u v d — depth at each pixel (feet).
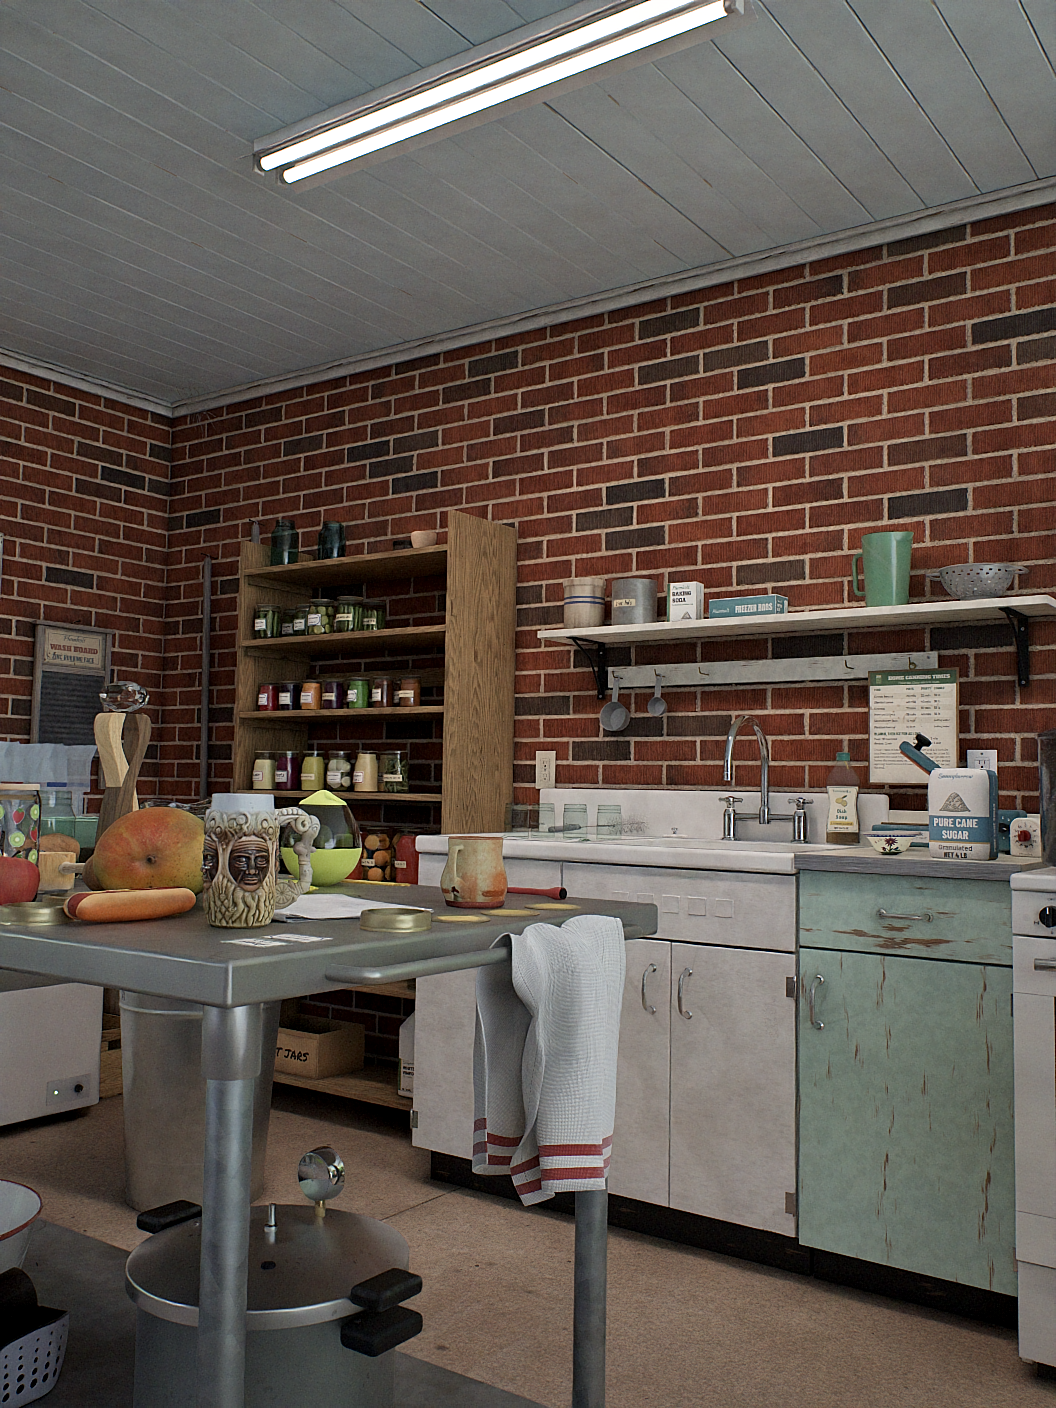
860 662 10.558
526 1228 9.646
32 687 14.537
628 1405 6.906
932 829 8.422
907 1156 8.175
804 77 8.561
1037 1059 7.240
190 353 14.306
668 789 11.623
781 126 9.197
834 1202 8.439
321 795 5.808
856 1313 8.179
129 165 9.953
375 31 8.143
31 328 13.600
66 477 14.985
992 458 10.090
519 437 12.944
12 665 14.349
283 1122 12.532
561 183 10.124
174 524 16.130
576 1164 4.010
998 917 7.942
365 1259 4.892
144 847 4.531
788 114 9.032
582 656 12.287
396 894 5.440
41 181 10.246
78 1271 6.542
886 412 10.648
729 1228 9.164
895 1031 8.276
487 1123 4.263
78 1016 12.447
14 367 14.393
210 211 10.732
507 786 12.579
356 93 8.857
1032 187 9.929
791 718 10.953
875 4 7.755
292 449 14.922
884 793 10.422
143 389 15.654
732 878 9.049
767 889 8.884
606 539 12.216
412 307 12.809
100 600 15.329
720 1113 8.979
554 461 12.649
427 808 13.318
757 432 11.335
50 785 7.195
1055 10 7.782
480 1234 9.499
